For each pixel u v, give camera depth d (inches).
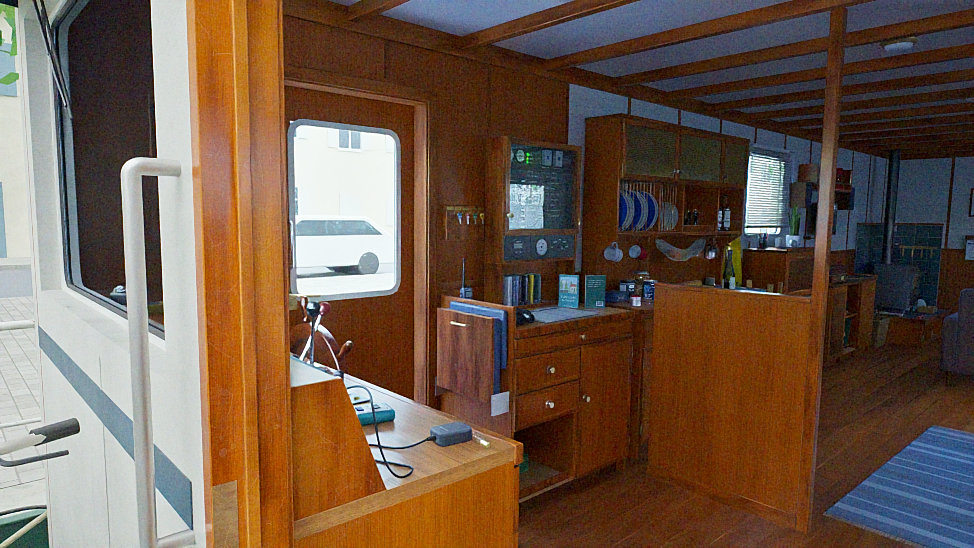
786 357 107.74
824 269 102.11
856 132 238.84
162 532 37.88
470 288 118.82
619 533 106.57
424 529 44.08
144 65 82.17
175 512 35.42
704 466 120.67
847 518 112.54
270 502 32.42
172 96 31.12
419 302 119.06
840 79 99.20
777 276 197.86
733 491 116.52
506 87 126.92
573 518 111.67
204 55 28.36
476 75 121.22
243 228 29.77
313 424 37.40
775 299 108.09
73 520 65.11
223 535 30.84
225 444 30.55
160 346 43.18
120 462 45.77
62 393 65.44
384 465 45.62
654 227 151.88
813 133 229.18
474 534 47.54
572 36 116.13
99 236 80.35
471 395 107.76
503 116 127.04
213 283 29.50
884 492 123.48
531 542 103.28
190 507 32.77
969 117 194.89
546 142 127.02
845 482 128.34
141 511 31.03
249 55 29.73
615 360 124.85
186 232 30.78
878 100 171.25
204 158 28.74
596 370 120.78
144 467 30.84
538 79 133.08
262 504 32.13
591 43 120.66
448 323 111.34
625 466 135.26
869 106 172.96
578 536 105.40
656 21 106.67
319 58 98.80
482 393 105.54
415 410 58.54
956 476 131.63
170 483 35.40
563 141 140.29
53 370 69.50
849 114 198.31
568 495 120.86
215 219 29.31
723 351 116.31
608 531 107.20
